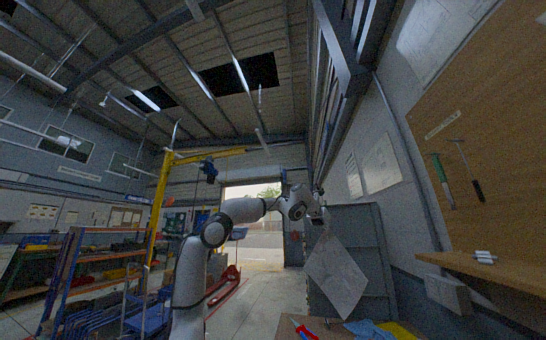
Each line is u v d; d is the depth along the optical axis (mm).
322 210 703
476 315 331
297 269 4369
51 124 4455
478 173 315
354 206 964
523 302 247
